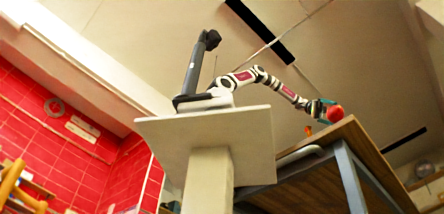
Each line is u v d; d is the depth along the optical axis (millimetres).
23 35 2790
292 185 1008
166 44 3377
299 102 1218
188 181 615
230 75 992
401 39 3092
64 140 3818
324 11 2952
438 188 4154
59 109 4014
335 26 3072
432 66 2882
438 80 2962
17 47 2912
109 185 3790
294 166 884
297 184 1002
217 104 801
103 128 4540
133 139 4207
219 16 3087
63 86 3942
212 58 3499
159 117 632
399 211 1105
